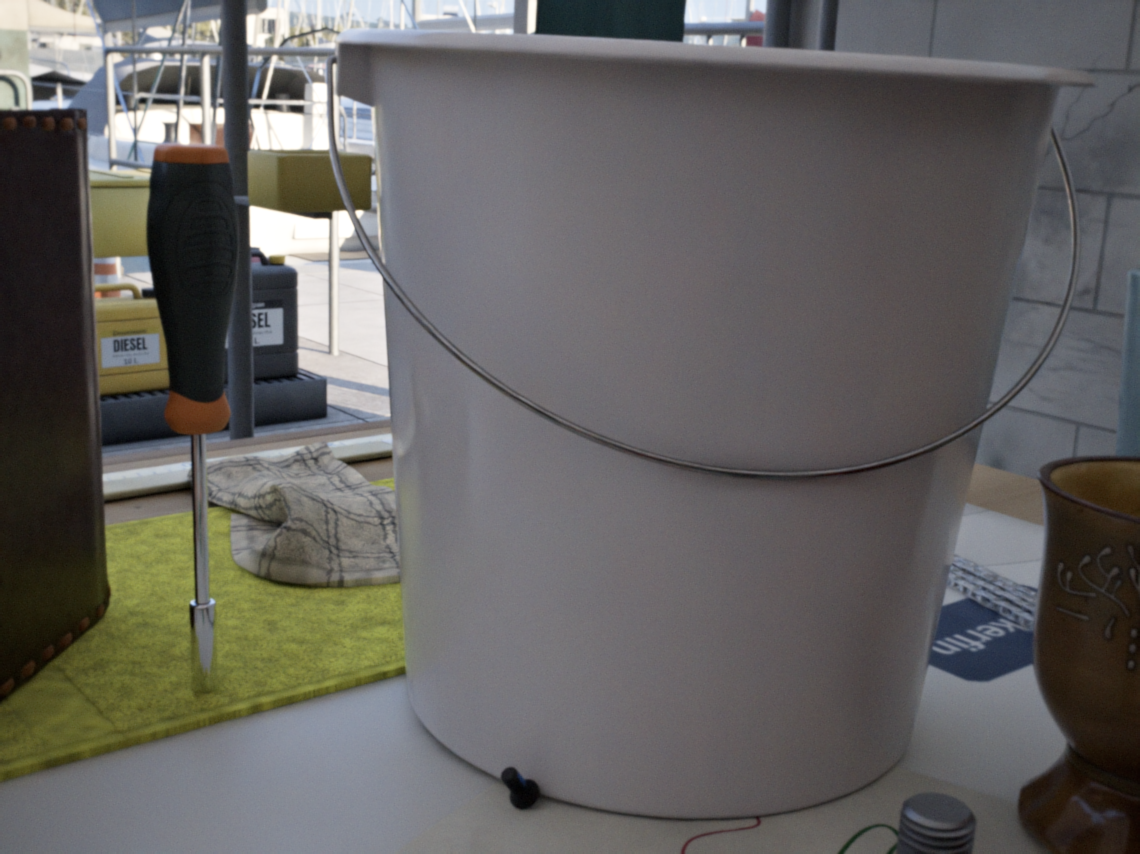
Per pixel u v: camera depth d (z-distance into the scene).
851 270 0.419
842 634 0.469
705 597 0.450
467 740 0.506
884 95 0.402
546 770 0.485
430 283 0.462
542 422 0.444
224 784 0.493
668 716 0.466
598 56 0.387
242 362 2.168
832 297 0.420
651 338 0.422
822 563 0.454
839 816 0.488
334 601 0.660
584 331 0.428
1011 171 0.444
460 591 0.488
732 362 0.423
